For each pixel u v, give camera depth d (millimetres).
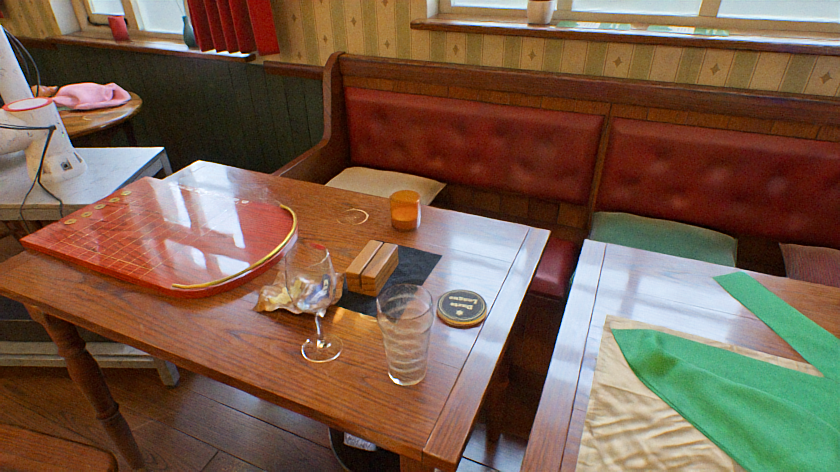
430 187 1783
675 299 956
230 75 2184
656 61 1480
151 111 2514
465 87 1678
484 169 1782
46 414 1659
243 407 1665
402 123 1820
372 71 1791
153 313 955
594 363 825
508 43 1629
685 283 996
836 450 658
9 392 1741
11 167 1541
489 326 904
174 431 1592
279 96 2130
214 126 2384
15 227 2296
